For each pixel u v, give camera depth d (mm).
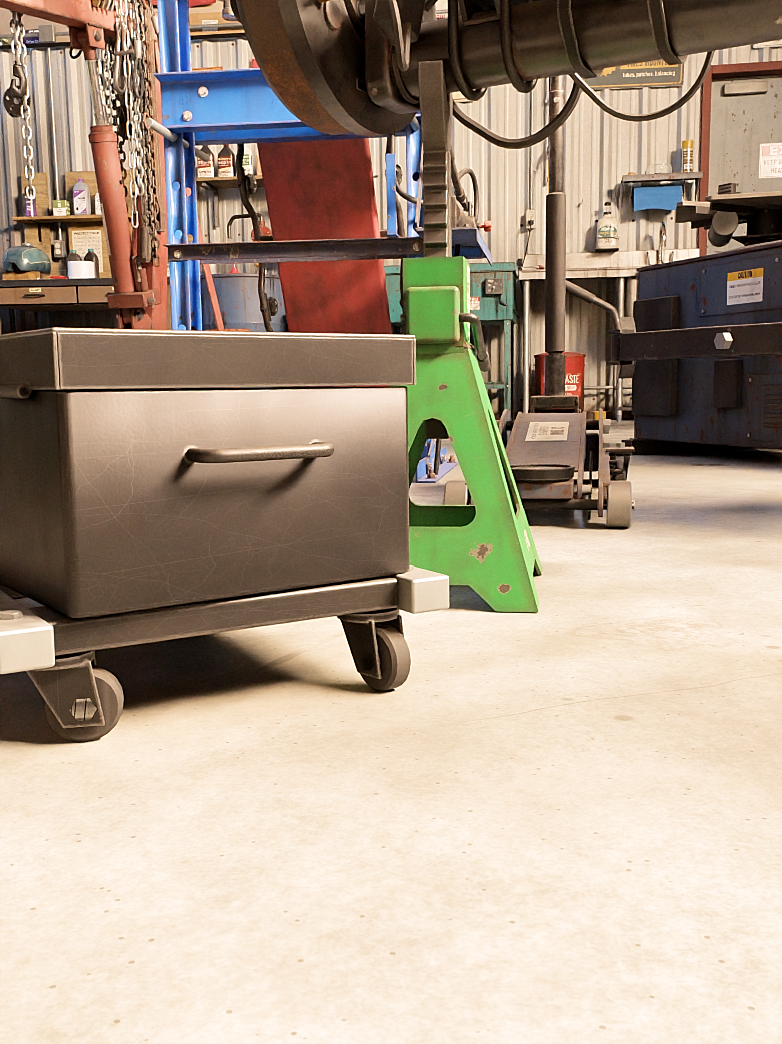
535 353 6914
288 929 496
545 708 823
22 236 7310
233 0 1317
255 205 7058
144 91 3545
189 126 2896
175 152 2970
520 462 1977
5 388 753
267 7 1159
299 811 632
